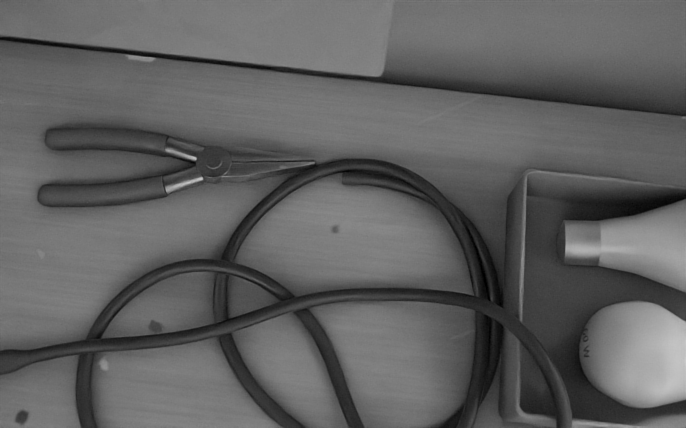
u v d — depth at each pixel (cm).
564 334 41.3
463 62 45.7
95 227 43.3
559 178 41.1
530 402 40.0
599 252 40.2
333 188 44.4
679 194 41.2
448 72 47.0
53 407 39.7
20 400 39.8
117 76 46.9
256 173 43.6
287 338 41.2
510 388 37.6
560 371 40.6
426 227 43.7
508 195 44.5
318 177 44.1
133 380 40.3
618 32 40.9
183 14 24.0
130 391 40.1
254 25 24.2
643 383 35.5
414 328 41.5
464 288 42.4
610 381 36.3
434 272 42.7
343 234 43.4
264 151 44.1
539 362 36.0
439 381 40.5
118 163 44.8
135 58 47.4
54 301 41.7
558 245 41.4
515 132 46.0
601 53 43.0
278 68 49.1
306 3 22.7
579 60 44.0
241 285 42.2
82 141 44.1
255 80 47.0
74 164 44.7
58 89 46.5
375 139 45.6
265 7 23.1
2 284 42.0
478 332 40.7
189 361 40.7
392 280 42.5
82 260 42.6
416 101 46.6
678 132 46.2
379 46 24.5
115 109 46.1
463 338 41.4
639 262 39.6
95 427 38.8
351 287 42.3
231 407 39.8
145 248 42.9
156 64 47.3
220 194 44.2
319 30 24.0
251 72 47.2
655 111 48.6
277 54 25.7
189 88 46.7
